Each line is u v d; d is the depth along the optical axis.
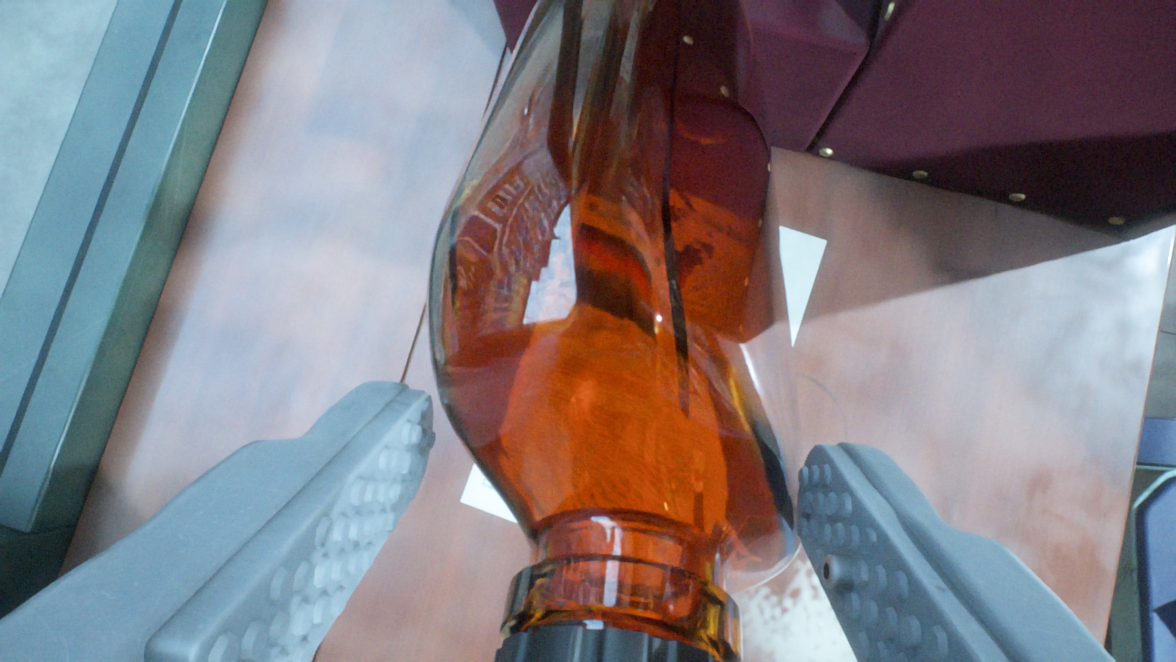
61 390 0.421
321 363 0.450
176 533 0.056
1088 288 0.426
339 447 0.075
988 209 0.437
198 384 0.453
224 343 0.456
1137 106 0.309
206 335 0.457
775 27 0.327
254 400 0.449
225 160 0.474
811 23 0.324
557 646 0.076
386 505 0.085
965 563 0.066
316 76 0.479
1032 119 0.340
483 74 0.471
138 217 0.434
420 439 0.097
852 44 0.323
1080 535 0.406
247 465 0.068
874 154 0.419
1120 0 0.253
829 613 0.408
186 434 0.448
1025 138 0.358
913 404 0.423
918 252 0.436
